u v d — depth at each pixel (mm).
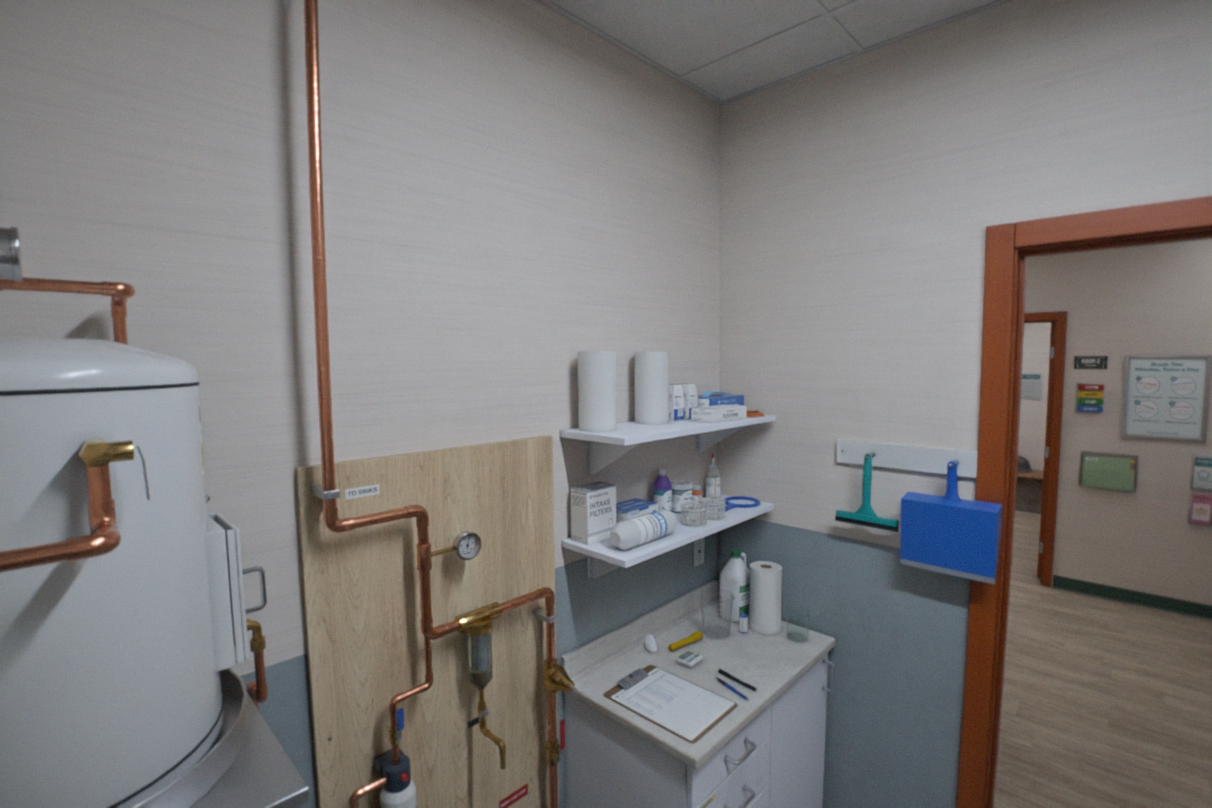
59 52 857
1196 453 3788
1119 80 1358
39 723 553
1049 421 4476
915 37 1674
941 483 1707
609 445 1677
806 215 1952
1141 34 1322
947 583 1710
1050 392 4460
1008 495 1609
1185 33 1268
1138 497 4023
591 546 1617
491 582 1485
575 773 1701
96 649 590
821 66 1864
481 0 1395
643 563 1959
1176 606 3901
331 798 1206
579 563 1737
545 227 1579
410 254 1299
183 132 981
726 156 2157
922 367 1725
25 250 845
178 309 991
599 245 1733
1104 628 3707
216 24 1005
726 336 2210
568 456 1684
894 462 1785
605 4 1537
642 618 1948
